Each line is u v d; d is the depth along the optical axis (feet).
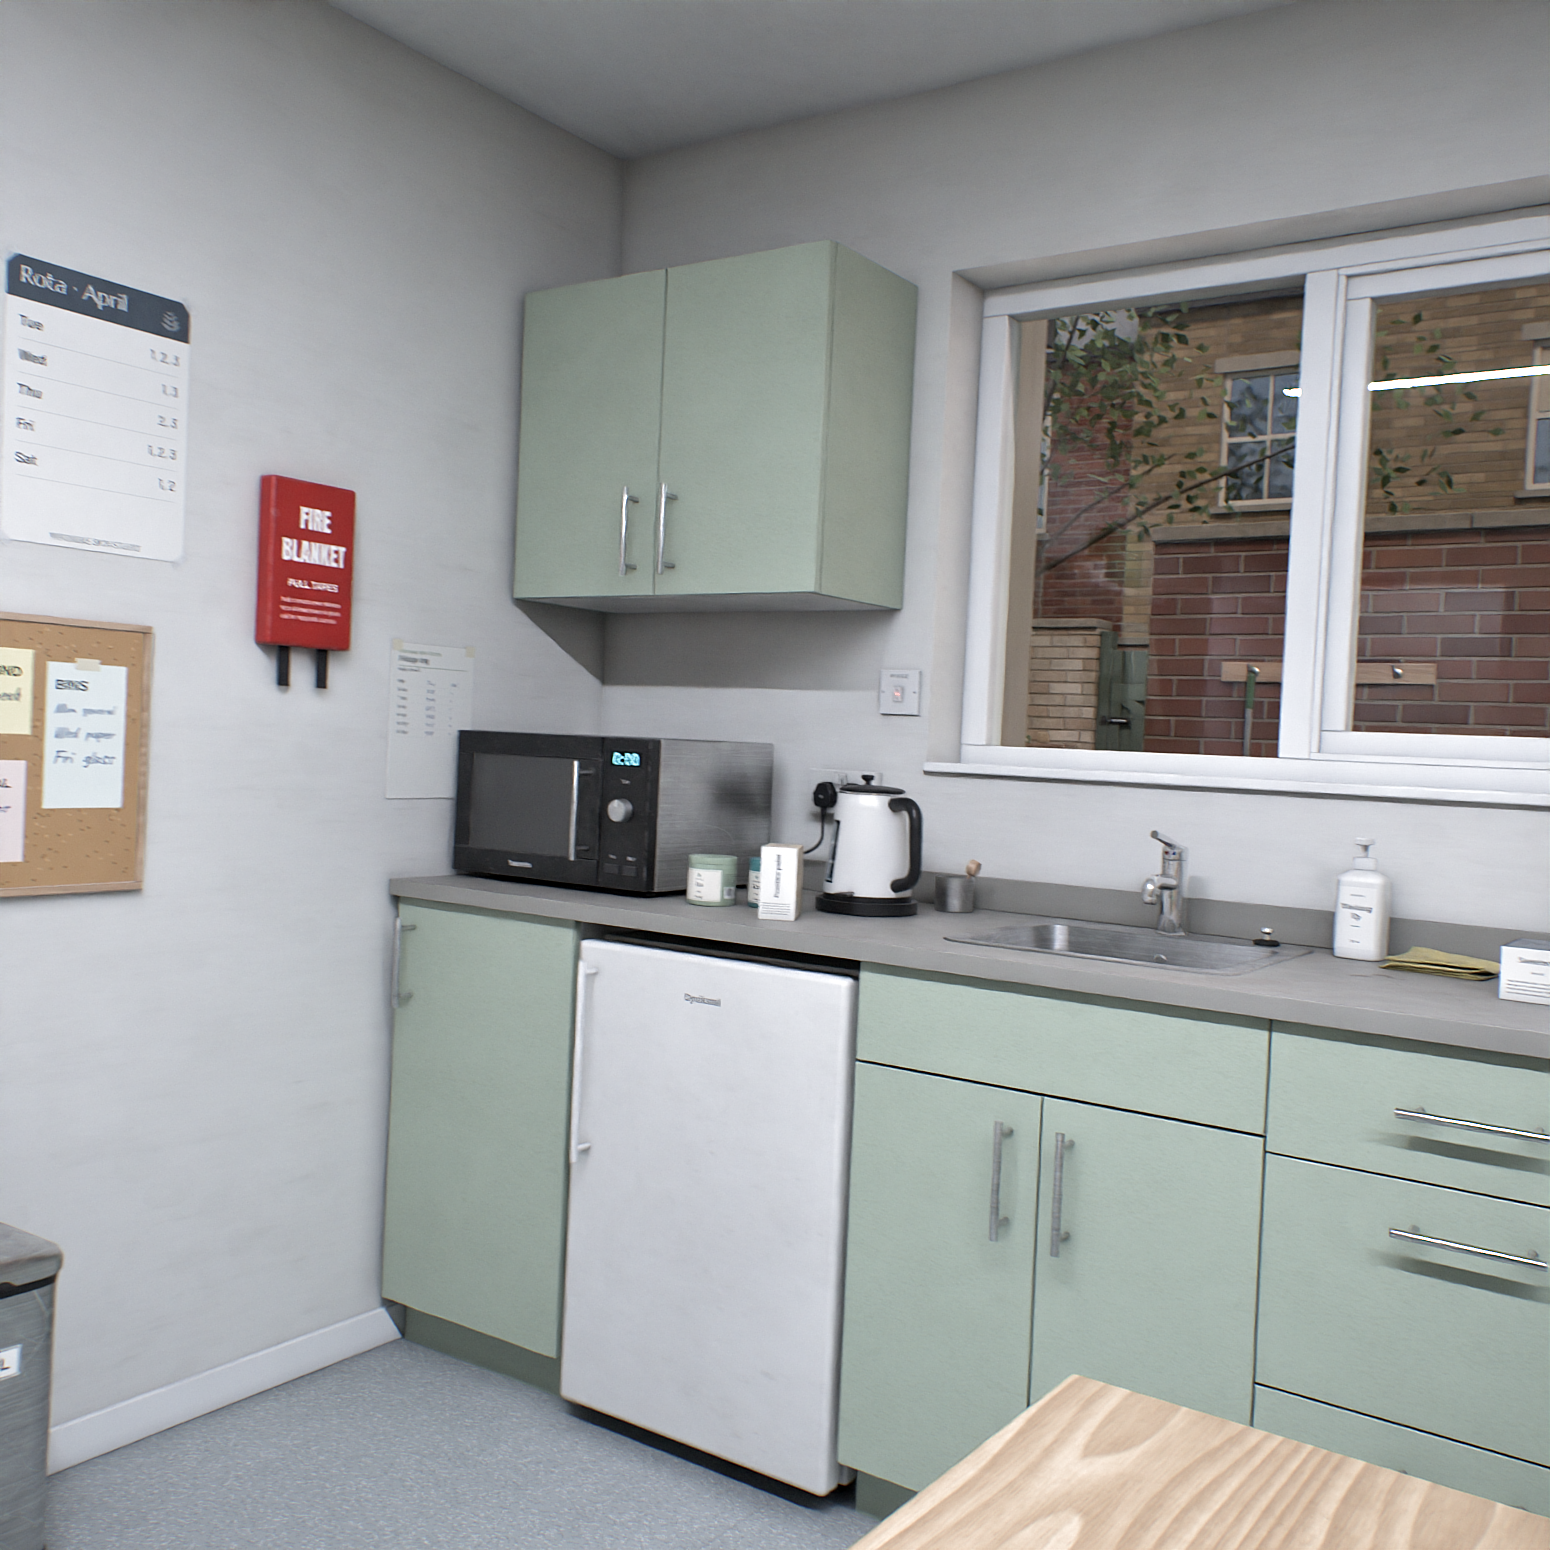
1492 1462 5.932
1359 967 7.387
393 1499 7.734
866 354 9.132
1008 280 9.610
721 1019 8.037
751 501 9.063
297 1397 8.839
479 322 9.903
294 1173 9.037
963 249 9.424
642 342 9.552
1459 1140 6.001
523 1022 8.870
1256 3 8.332
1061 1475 3.160
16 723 7.486
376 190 9.172
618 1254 8.425
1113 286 9.316
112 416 7.852
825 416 8.809
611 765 9.015
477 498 9.962
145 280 7.975
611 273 10.925
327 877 9.119
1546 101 7.600
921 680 9.564
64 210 7.607
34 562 7.561
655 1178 8.282
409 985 9.421
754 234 10.329
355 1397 8.868
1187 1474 3.194
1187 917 8.522
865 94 9.678
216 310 8.323
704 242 10.572
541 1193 8.776
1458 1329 6.001
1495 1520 3.076
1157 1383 6.687
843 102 9.811
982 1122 7.177
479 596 10.020
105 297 7.793
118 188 7.833
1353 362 8.566
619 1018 8.438
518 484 10.153
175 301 8.113
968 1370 7.210
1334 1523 3.025
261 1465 8.030
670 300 9.427
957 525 9.702
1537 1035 5.789
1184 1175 6.623
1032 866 9.121
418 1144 9.361
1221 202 8.511
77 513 7.723
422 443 9.557
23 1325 6.757
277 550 8.559
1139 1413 3.474
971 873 8.973
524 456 10.123
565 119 10.295
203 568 8.330
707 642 10.528
